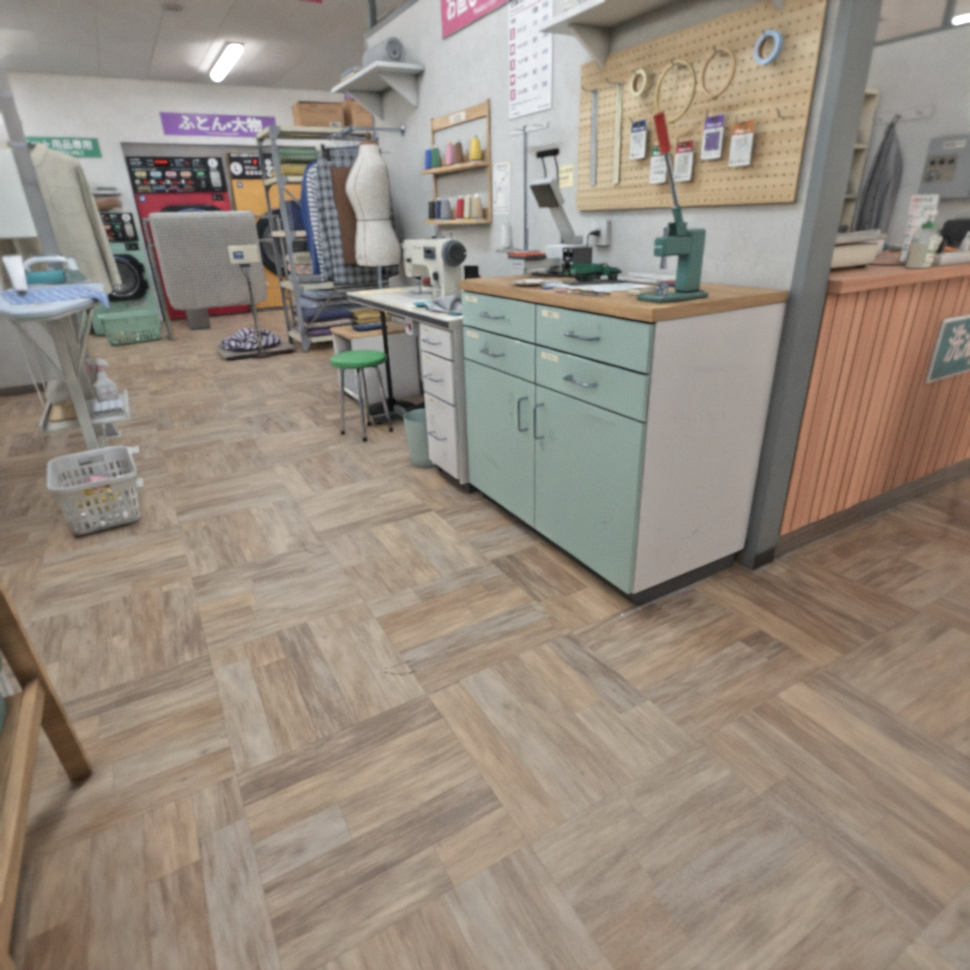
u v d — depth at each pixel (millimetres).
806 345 1683
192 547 2212
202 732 1403
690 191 1809
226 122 7148
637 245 2065
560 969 940
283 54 5871
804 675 1510
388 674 1561
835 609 1751
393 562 2070
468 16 2588
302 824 1180
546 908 1023
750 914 1004
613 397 1589
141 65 6088
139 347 5950
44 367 4415
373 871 1091
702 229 1474
